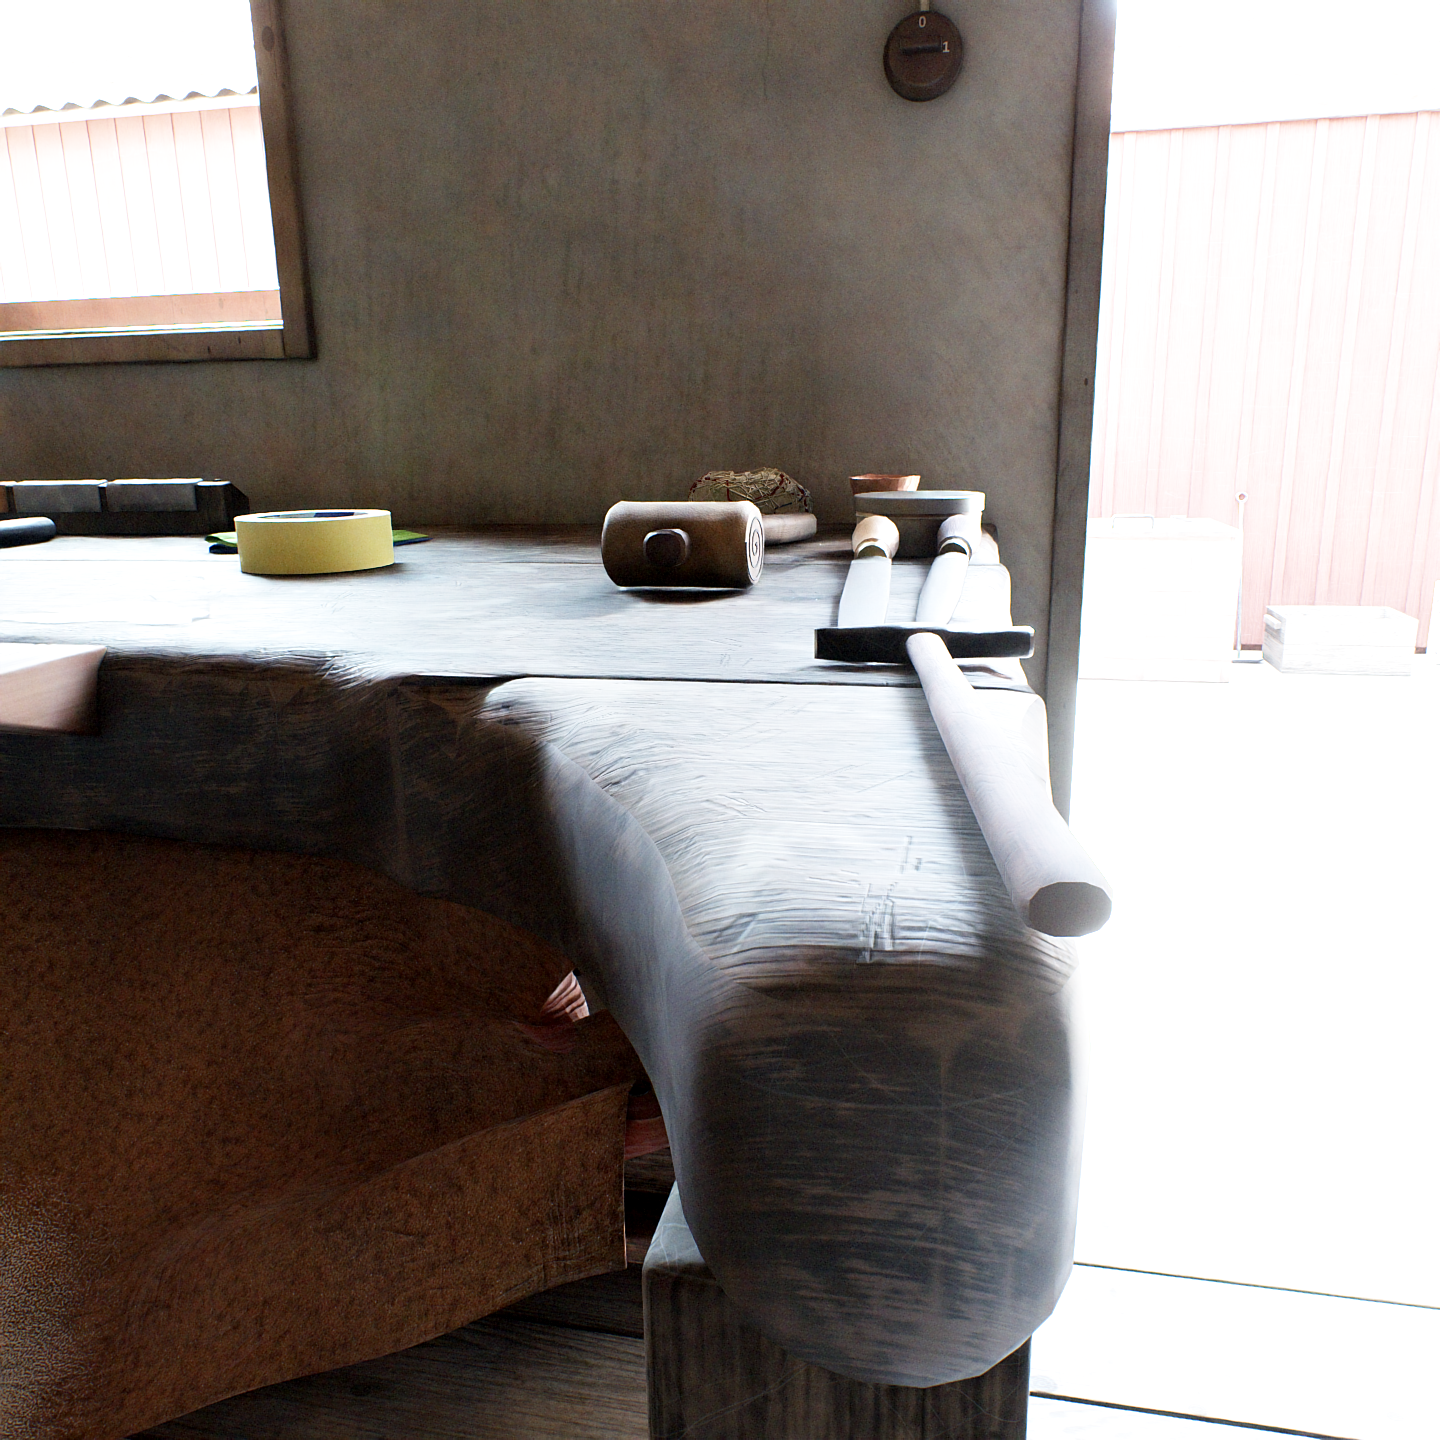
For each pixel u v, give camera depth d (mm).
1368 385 4213
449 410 1175
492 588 703
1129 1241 1292
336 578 765
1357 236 4100
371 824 493
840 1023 212
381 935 559
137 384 1240
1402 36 6453
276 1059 550
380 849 492
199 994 588
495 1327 1187
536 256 1120
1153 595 3967
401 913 559
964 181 1026
